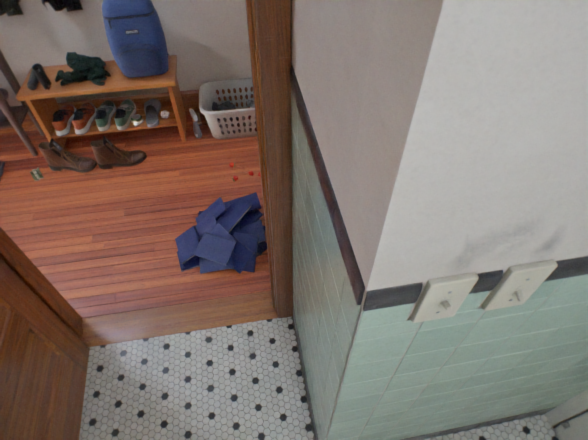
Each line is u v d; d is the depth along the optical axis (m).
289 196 1.241
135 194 2.375
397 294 0.540
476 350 0.797
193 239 2.076
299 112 0.859
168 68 2.419
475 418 1.390
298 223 1.166
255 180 2.456
